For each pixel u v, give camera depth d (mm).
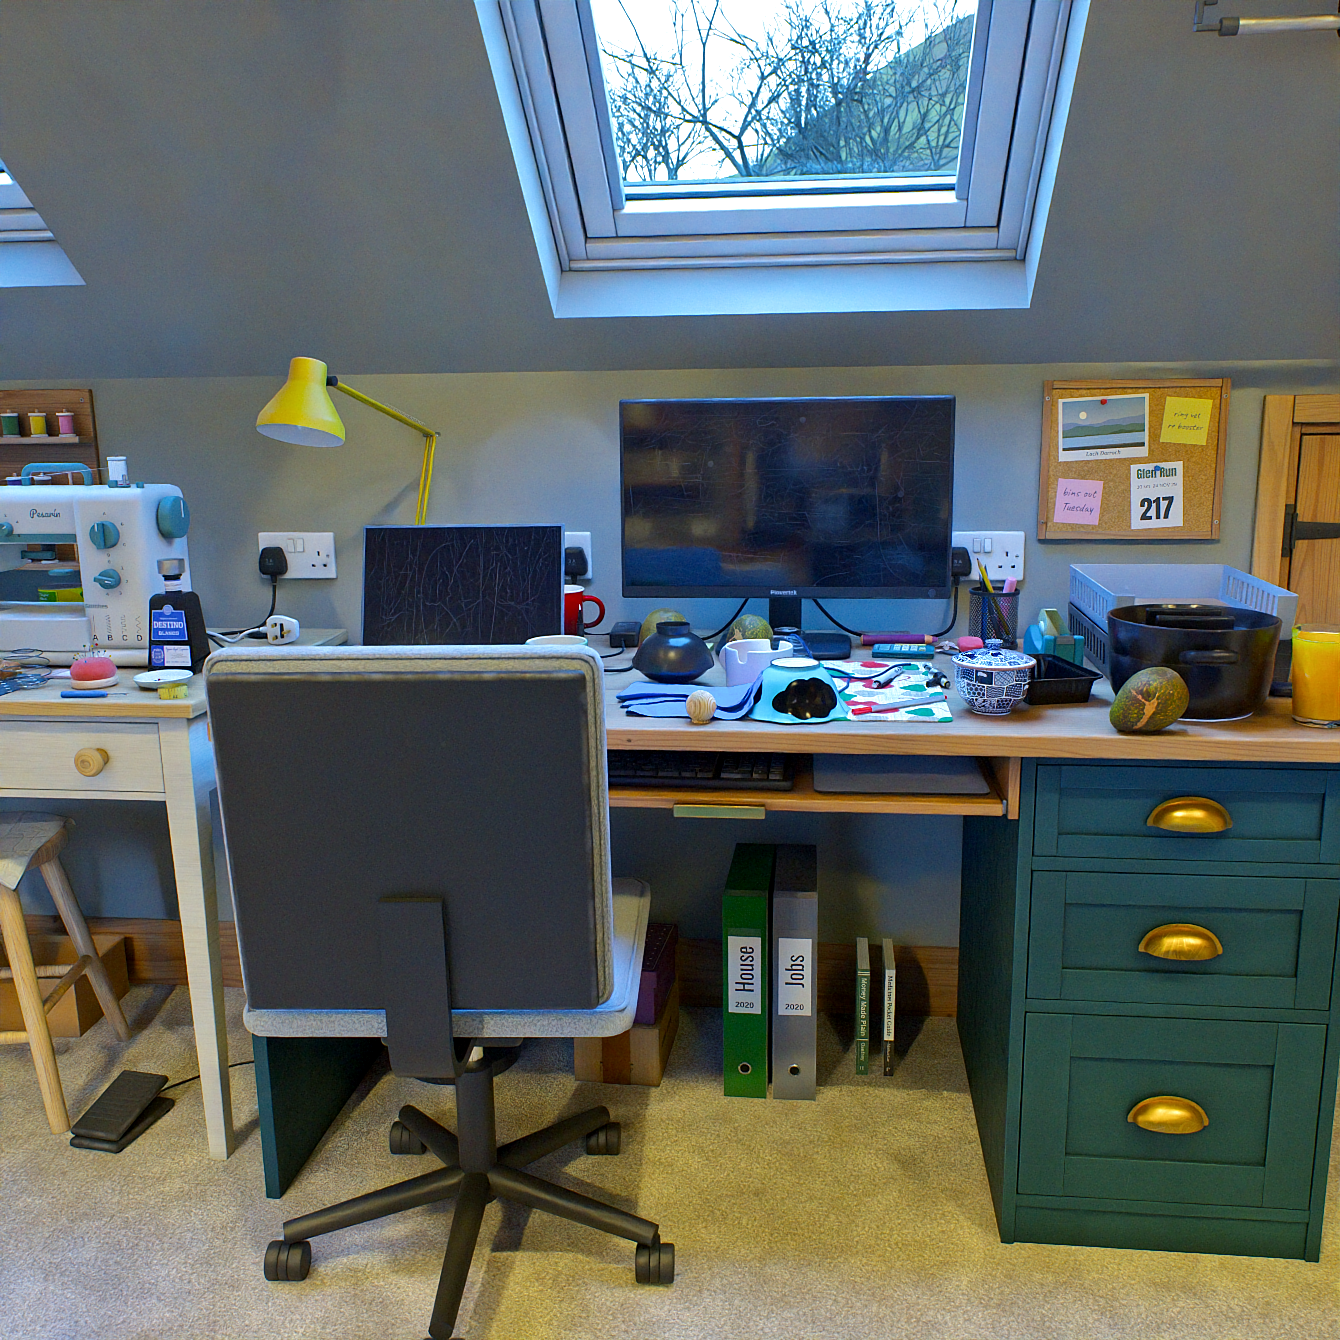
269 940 1407
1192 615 1694
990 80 1836
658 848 2417
